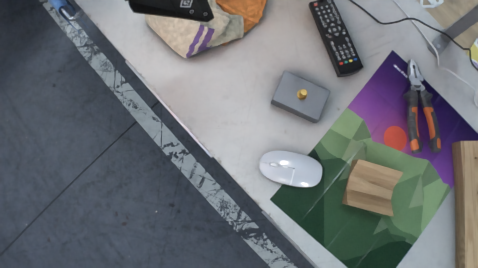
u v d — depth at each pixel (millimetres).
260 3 636
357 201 565
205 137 607
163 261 1281
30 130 1356
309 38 642
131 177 1332
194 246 1293
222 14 599
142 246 1289
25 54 1414
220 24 593
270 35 641
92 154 1344
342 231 583
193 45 592
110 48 1421
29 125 1360
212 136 608
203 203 1321
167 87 621
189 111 614
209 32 575
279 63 632
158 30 601
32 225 1290
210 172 1341
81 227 1295
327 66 633
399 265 573
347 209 589
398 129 614
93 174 1331
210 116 614
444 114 621
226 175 1340
